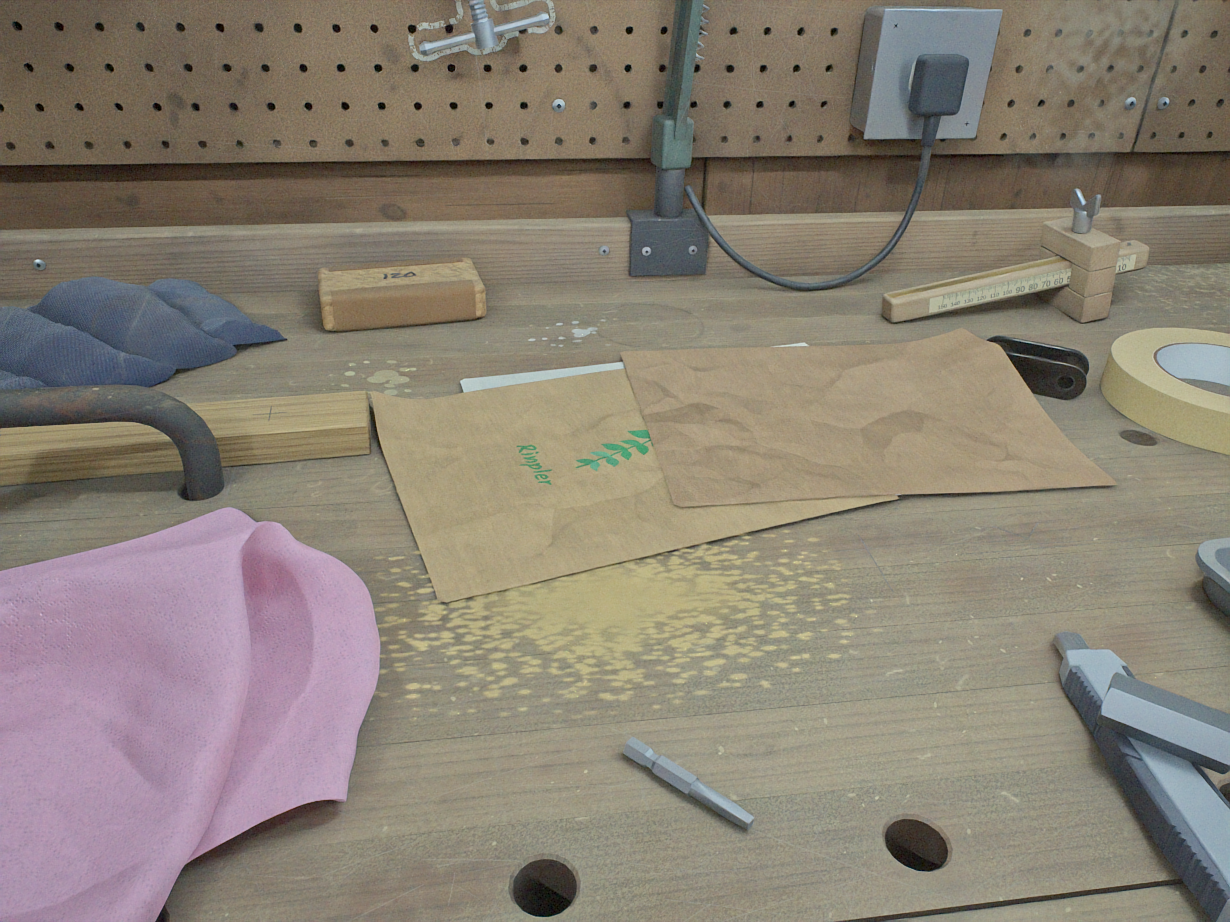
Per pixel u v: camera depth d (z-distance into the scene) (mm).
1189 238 788
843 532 453
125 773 310
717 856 299
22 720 328
